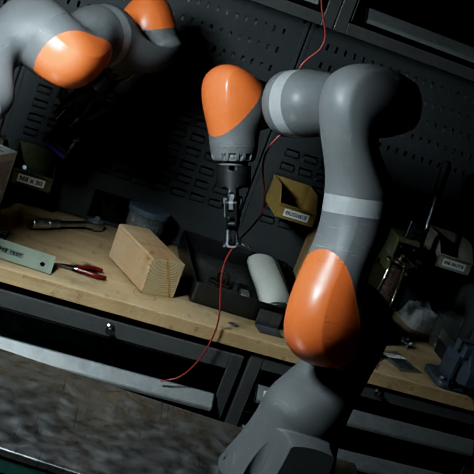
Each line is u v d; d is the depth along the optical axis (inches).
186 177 124.80
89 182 123.52
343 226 87.42
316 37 122.41
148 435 94.02
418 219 130.86
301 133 93.77
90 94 109.82
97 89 108.42
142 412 97.62
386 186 87.79
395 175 128.74
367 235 87.26
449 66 117.63
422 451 116.64
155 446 92.64
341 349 86.71
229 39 121.03
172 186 125.11
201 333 108.03
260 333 110.85
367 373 90.98
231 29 120.73
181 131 123.12
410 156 128.31
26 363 98.38
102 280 109.03
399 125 88.19
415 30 115.22
